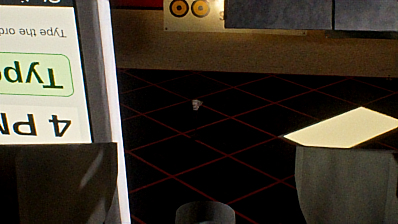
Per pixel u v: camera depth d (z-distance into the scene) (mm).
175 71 8119
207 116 6853
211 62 8091
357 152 151
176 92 7443
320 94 7450
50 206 150
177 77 7923
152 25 7990
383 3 645
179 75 7988
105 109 473
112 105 472
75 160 165
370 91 7549
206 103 7179
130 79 7847
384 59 7904
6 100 474
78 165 167
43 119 481
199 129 6555
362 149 160
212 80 7808
